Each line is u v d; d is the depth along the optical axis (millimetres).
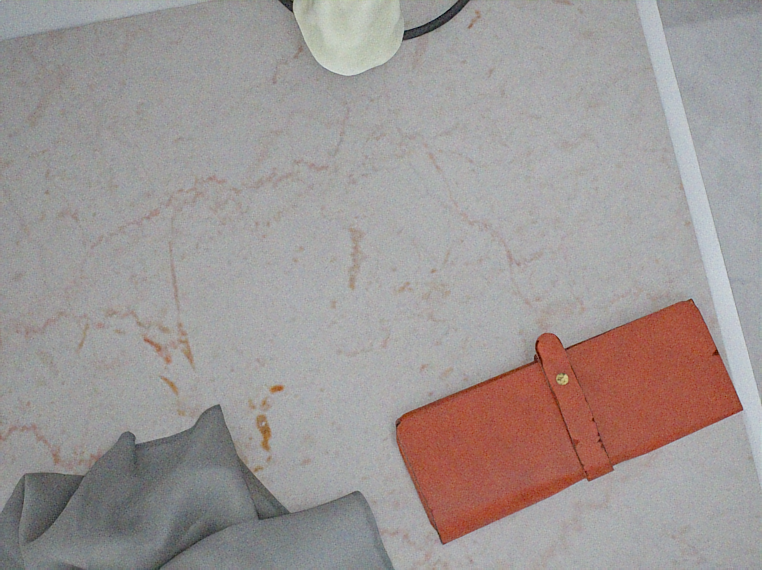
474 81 982
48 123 984
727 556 902
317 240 959
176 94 986
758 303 1955
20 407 938
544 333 916
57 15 1006
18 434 933
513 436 906
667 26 2055
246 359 941
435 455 902
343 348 941
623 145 968
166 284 954
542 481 903
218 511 899
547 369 911
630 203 958
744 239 1977
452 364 936
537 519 911
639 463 917
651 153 966
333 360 939
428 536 910
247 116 981
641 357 918
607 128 971
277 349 942
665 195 959
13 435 933
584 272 948
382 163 970
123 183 972
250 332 945
